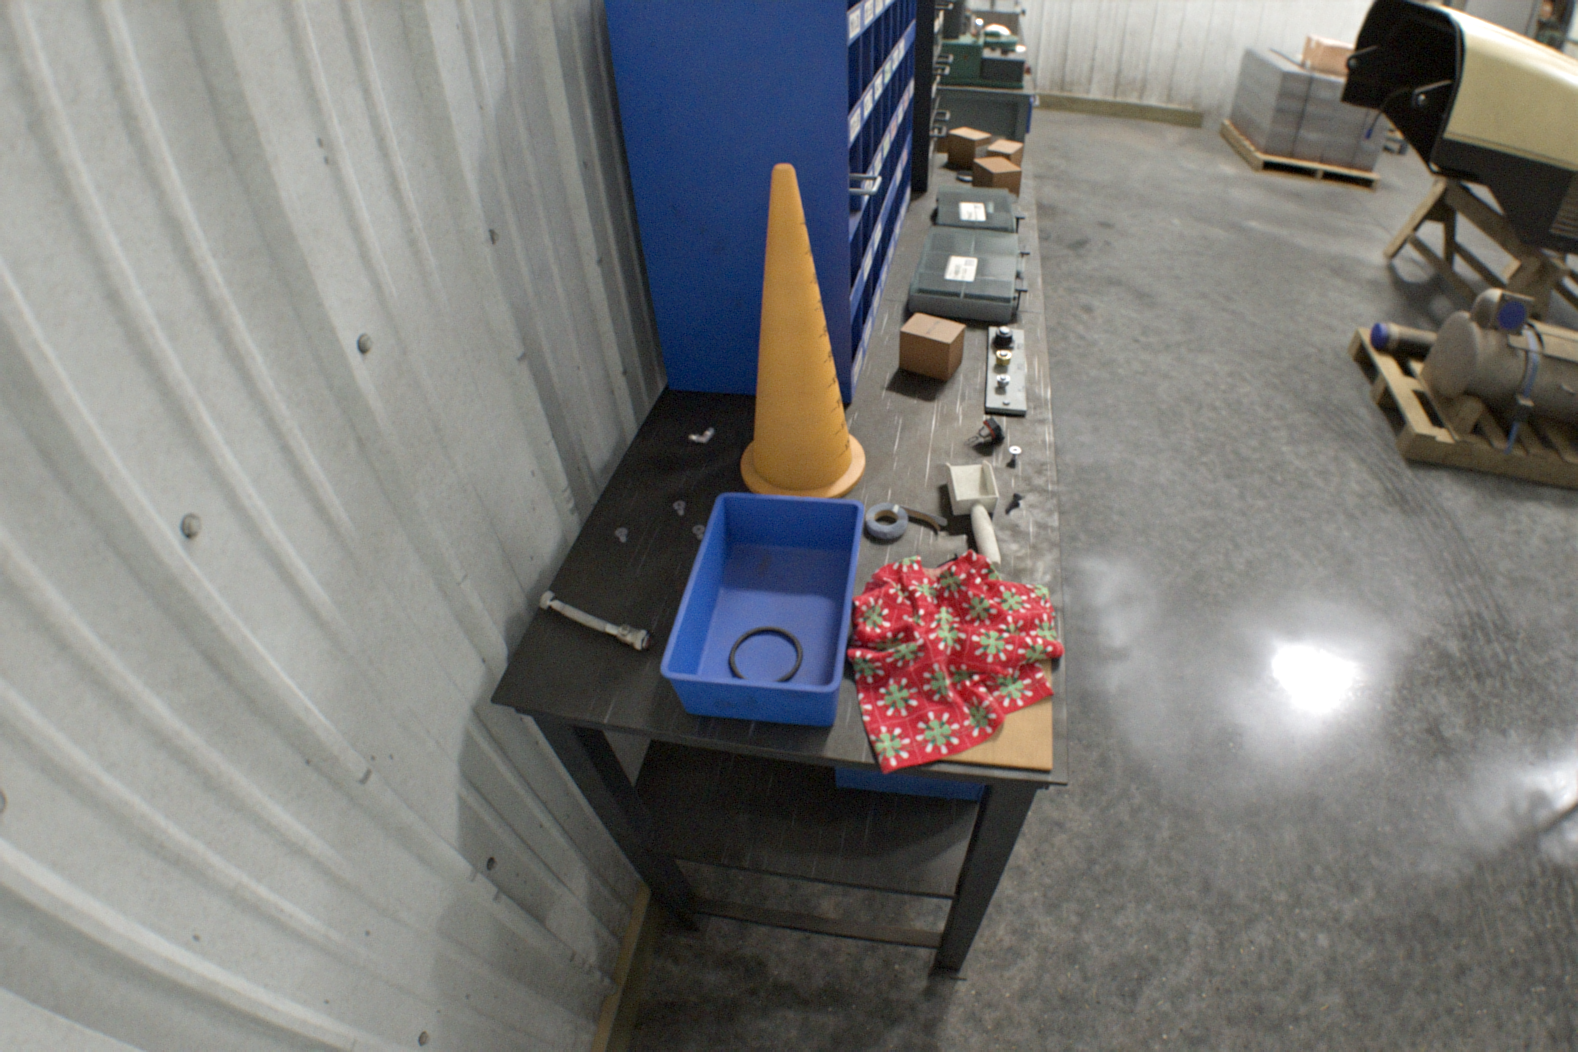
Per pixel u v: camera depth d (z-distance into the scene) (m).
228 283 0.435
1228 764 1.730
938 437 1.125
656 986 1.354
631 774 1.312
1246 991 1.333
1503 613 2.054
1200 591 2.140
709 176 0.952
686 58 0.845
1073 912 1.481
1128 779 1.710
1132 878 1.532
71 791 0.322
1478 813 1.578
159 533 0.385
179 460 0.413
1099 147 5.237
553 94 0.812
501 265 0.784
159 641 0.402
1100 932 1.447
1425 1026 1.226
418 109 0.601
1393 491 2.478
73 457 0.323
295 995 0.503
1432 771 1.677
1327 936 1.402
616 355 1.080
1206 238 4.048
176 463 0.411
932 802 1.168
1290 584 2.158
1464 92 2.533
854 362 1.183
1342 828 1.587
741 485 1.043
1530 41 2.537
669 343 1.147
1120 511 2.386
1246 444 2.654
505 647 0.843
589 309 1.007
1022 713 0.780
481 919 0.822
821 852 1.104
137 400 0.373
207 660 0.445
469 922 0.795
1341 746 1.750
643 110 0.896
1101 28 5.467
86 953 0.310
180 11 0.336
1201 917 1.458
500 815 0.869
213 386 0.436
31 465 0.300
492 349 0.791
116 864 0.349
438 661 0.737
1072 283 3.546
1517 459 2.500
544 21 0.752
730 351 1.144
